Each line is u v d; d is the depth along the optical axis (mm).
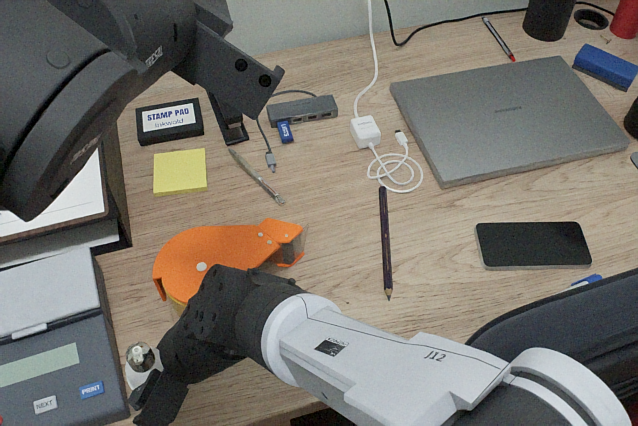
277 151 883
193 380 518
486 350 465
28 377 621
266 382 662
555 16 1010
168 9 243
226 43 286
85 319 657
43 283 667
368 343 304
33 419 601
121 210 749
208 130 911
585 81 985
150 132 884
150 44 221
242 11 977
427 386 248
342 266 758
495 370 240
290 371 352
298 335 347
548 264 747
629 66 964
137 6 215
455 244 778
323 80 983
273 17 1004
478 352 254
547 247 763
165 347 516
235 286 419
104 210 724
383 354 289
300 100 924
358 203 821
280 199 812
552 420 220
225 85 295
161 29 232
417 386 251
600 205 817
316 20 1035
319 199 826
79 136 160
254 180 848
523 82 951
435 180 846
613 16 1109
